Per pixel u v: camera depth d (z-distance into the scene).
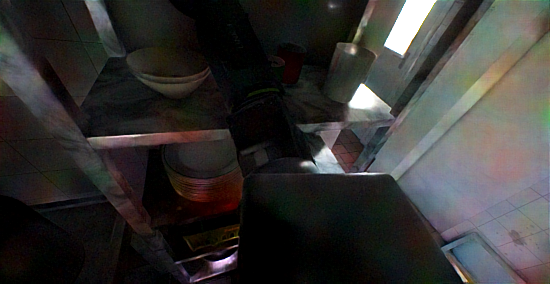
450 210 1.640
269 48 0.643
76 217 0.502
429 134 1.533
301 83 0.597
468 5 0.383
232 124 0.255
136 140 0.334
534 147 1.179
